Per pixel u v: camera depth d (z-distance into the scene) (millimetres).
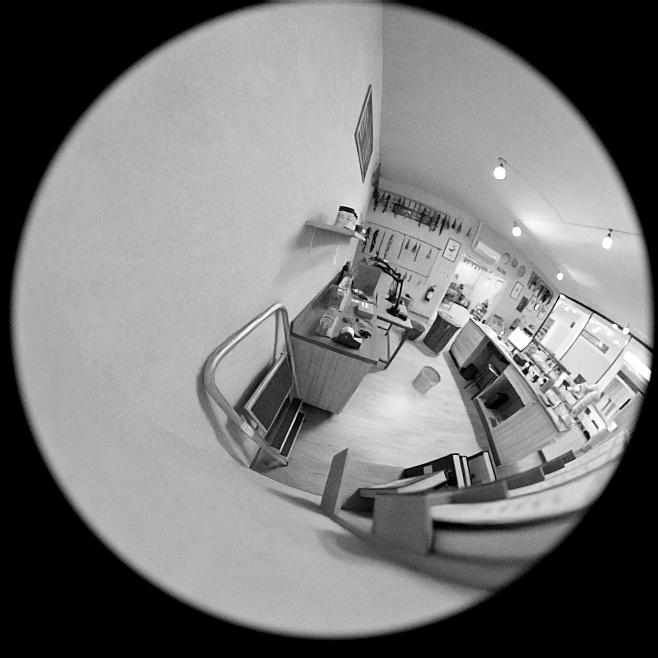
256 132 161
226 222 231
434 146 1065
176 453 106
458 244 2898
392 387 1743
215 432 349
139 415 102
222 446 391
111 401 54
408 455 1020
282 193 348
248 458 667
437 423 1339
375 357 843
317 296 1192
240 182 210
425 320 3941
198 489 62
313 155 373
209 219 192
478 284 7033
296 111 190
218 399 301
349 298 1495
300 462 877
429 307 3903
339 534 80
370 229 3179
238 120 114
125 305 99
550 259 1393
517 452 602
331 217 861
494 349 1558
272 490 270
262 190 276
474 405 1594
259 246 365
